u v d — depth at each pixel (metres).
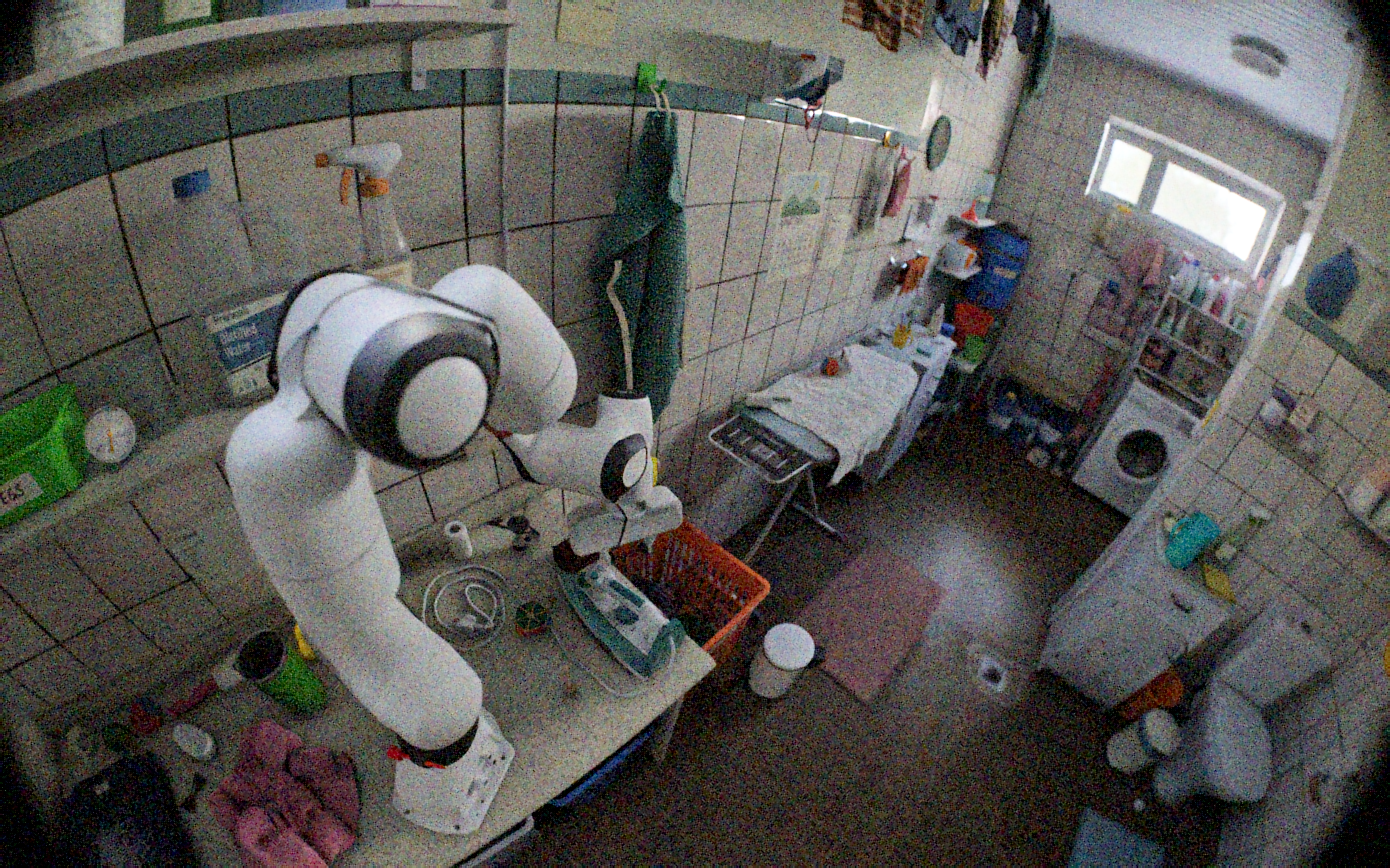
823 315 1.728
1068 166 2.419
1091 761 1.261
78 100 0.193
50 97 0.144
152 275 0.355
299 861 0.347
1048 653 1.634
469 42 0.511
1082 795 1.151
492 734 0.570
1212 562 1.150
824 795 1.254
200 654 0.546
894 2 0.805
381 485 0.762
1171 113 1.786
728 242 1.137
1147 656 1.237
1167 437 2.130
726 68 0.844
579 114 0.695
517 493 1.010
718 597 1.437
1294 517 0.930
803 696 1.557
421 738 0.341
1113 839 0.970
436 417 0.264
